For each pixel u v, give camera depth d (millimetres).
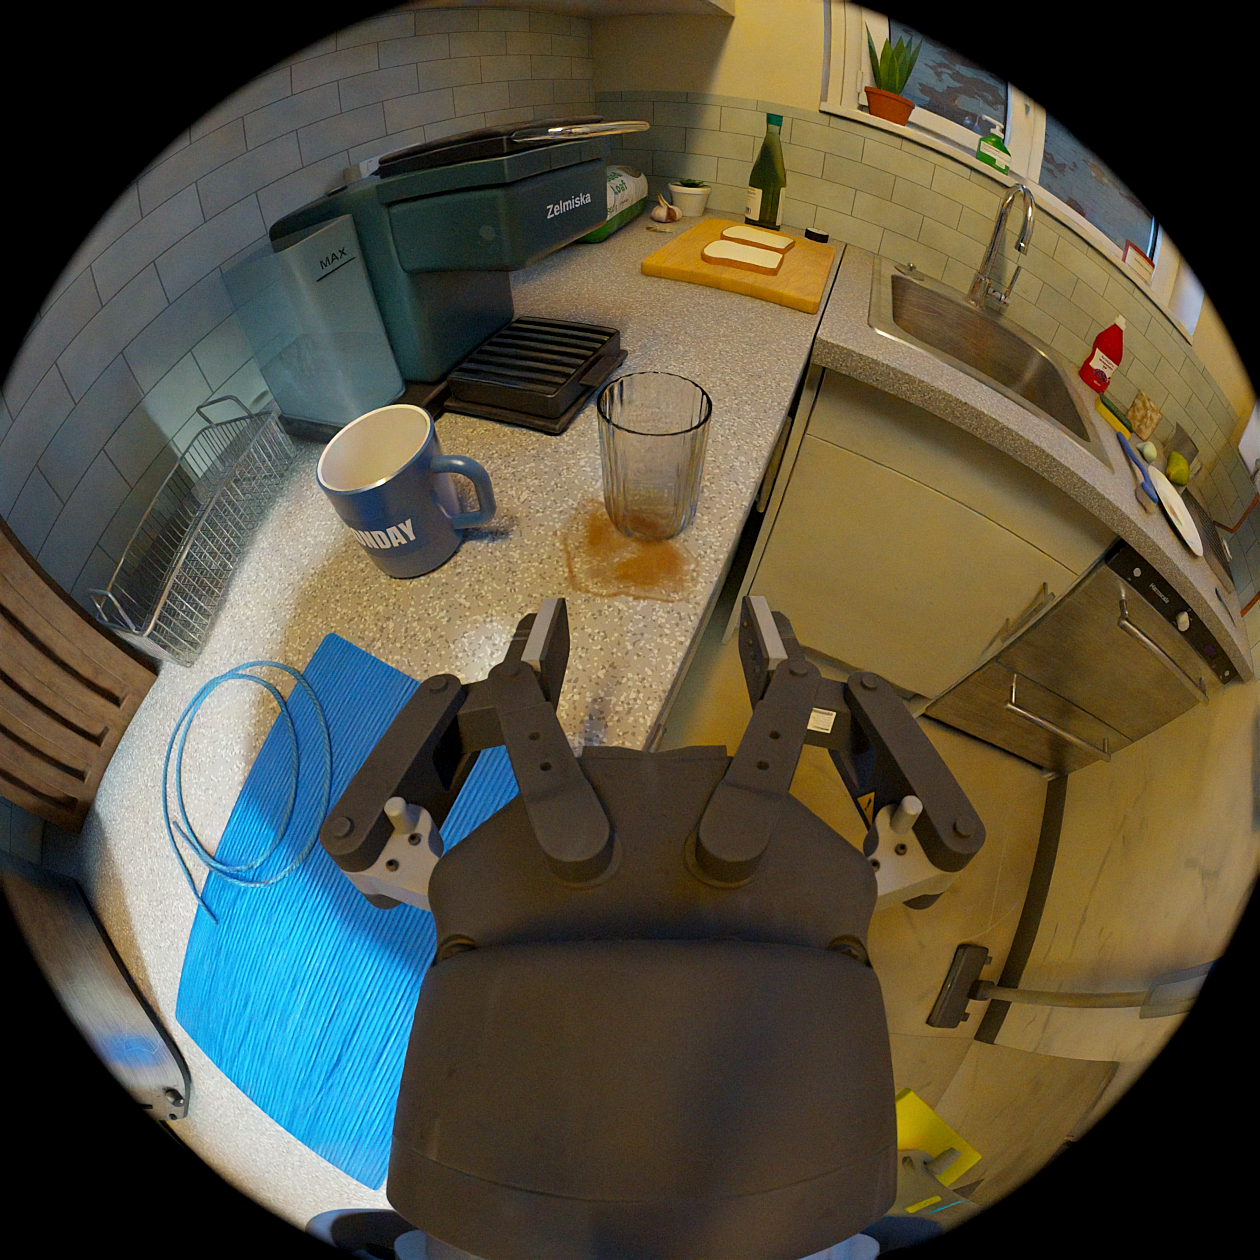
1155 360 402
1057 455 422
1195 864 317
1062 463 418
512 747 98
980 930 919
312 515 361
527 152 182
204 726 275
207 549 353
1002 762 1135
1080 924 645
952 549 694
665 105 548
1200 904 233
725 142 606
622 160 722
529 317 424
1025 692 838
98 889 188
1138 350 430
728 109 518
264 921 213
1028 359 628
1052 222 359
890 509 701
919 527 697
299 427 384
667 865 81
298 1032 179
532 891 77
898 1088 721
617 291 529
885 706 109
